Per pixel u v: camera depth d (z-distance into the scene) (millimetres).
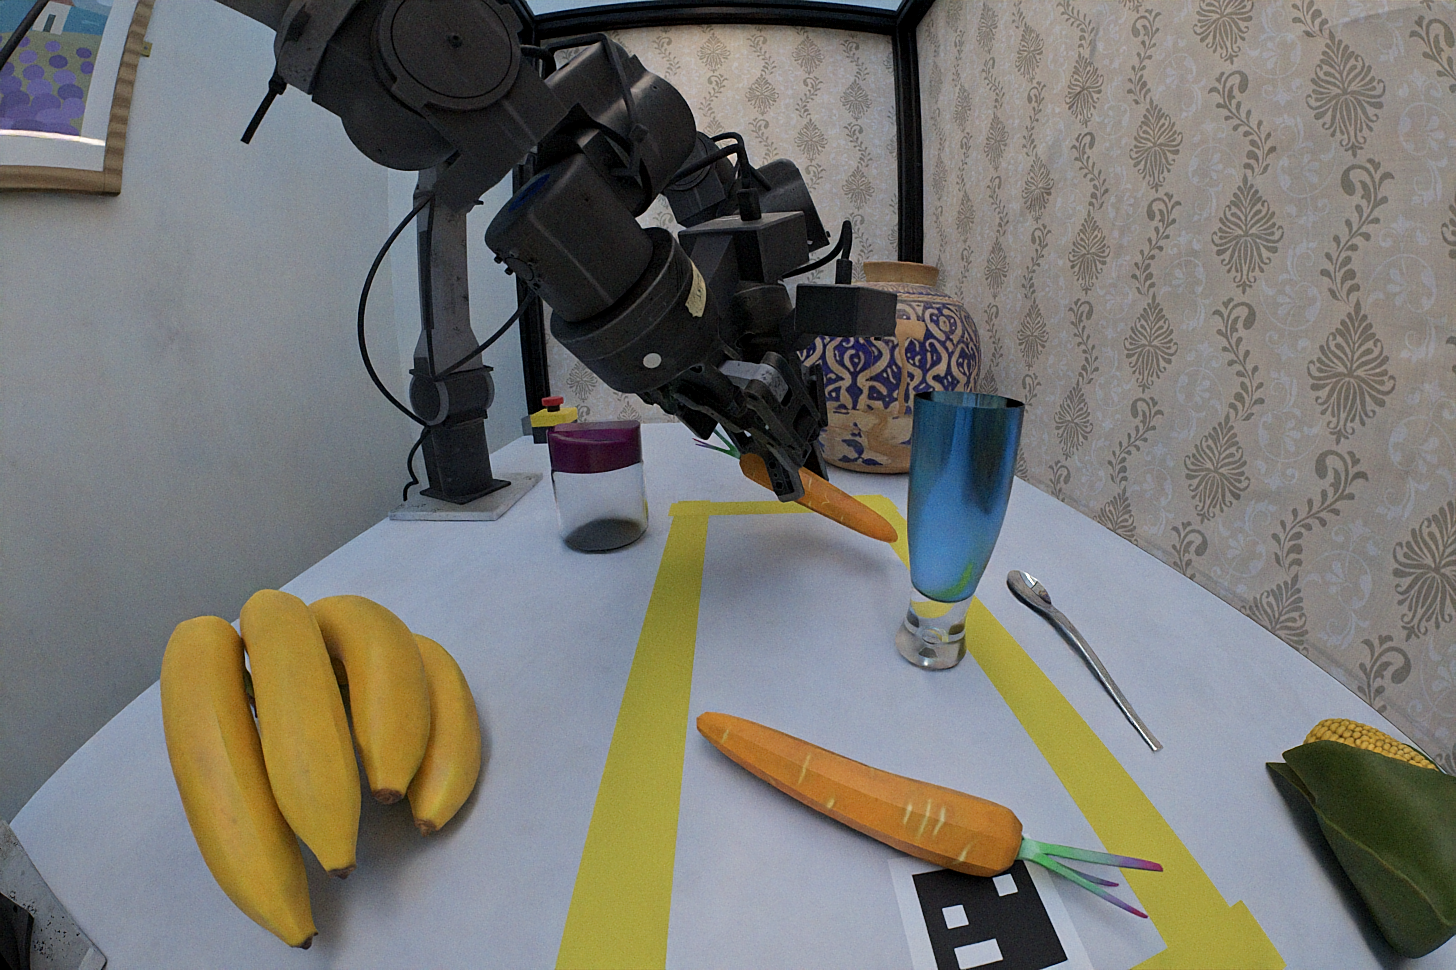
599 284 176
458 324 453
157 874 67
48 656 166
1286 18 107
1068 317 444
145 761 112
